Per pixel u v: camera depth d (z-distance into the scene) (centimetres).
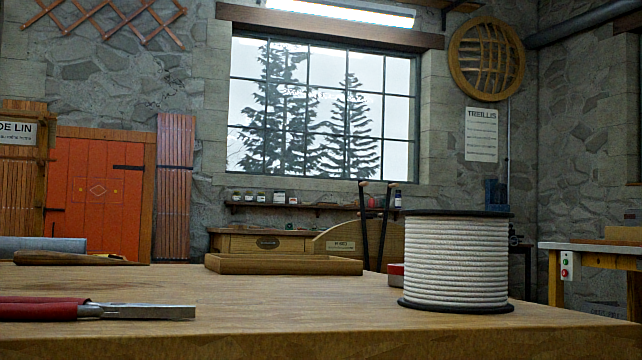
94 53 571.8
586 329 55.7
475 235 61.6
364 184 401.1
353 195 645.1
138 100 581.7
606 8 606.9
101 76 572.5
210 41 606.9
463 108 694.1
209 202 596.9
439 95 685.0
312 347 47.4
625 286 590.7
